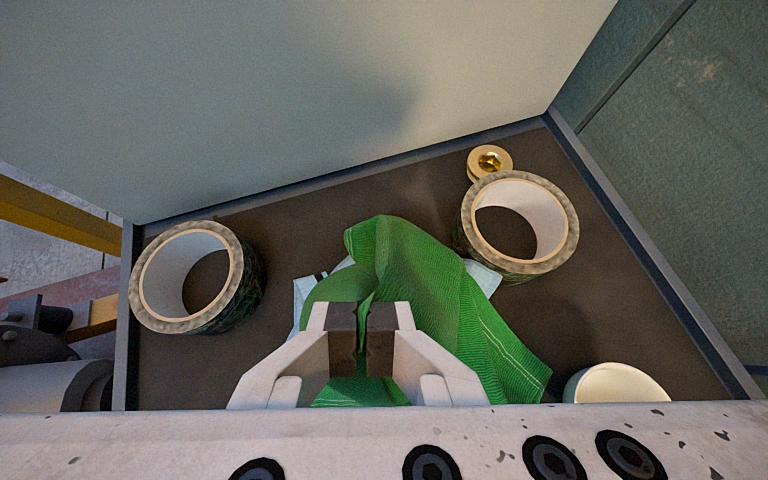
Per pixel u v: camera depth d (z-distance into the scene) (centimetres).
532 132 35.3
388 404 14.8
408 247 22.7
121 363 26.3
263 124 24.4
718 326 29.1
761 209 23.6
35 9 14.2
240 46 18.4
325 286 17.6
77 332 64.4
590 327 26.6
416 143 32.8
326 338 8.1
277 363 6.8
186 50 17.7
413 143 32.7
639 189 32.9
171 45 17.2
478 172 31.1
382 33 20.3
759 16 20.8
